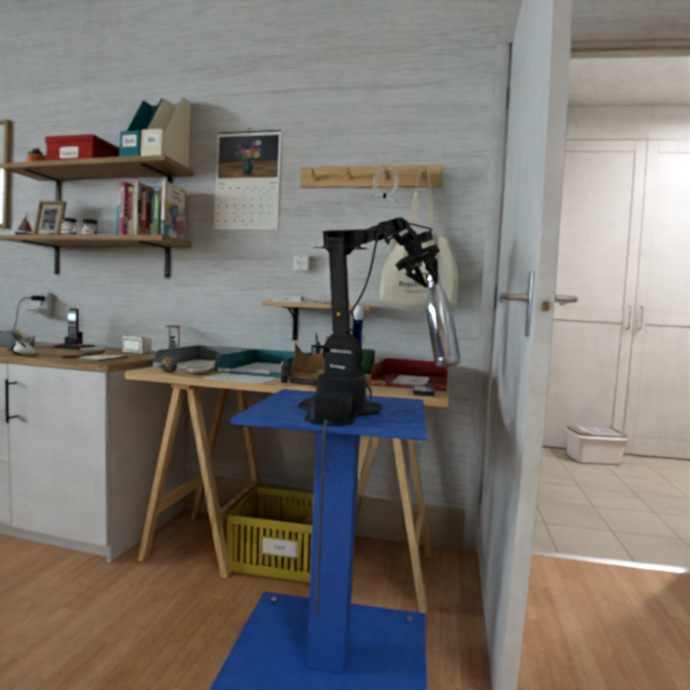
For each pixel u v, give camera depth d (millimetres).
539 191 1058
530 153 1222
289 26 2010
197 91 2121
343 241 1150
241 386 1573
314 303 1883
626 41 1736
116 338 2295
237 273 2136
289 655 1308
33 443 1766
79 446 1720
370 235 1206
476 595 1663
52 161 2039
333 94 1990
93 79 2232
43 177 2229
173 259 2200
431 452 2002
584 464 3260
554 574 1818
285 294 2094
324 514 1224
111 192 2249
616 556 1973
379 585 1703
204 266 2169
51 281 2356
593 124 3427
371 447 1933
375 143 1966
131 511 1860
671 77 2929
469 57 1863
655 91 3131
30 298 2268
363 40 1948
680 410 3433
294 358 1809
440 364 1462
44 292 2331
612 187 3433
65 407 1722
